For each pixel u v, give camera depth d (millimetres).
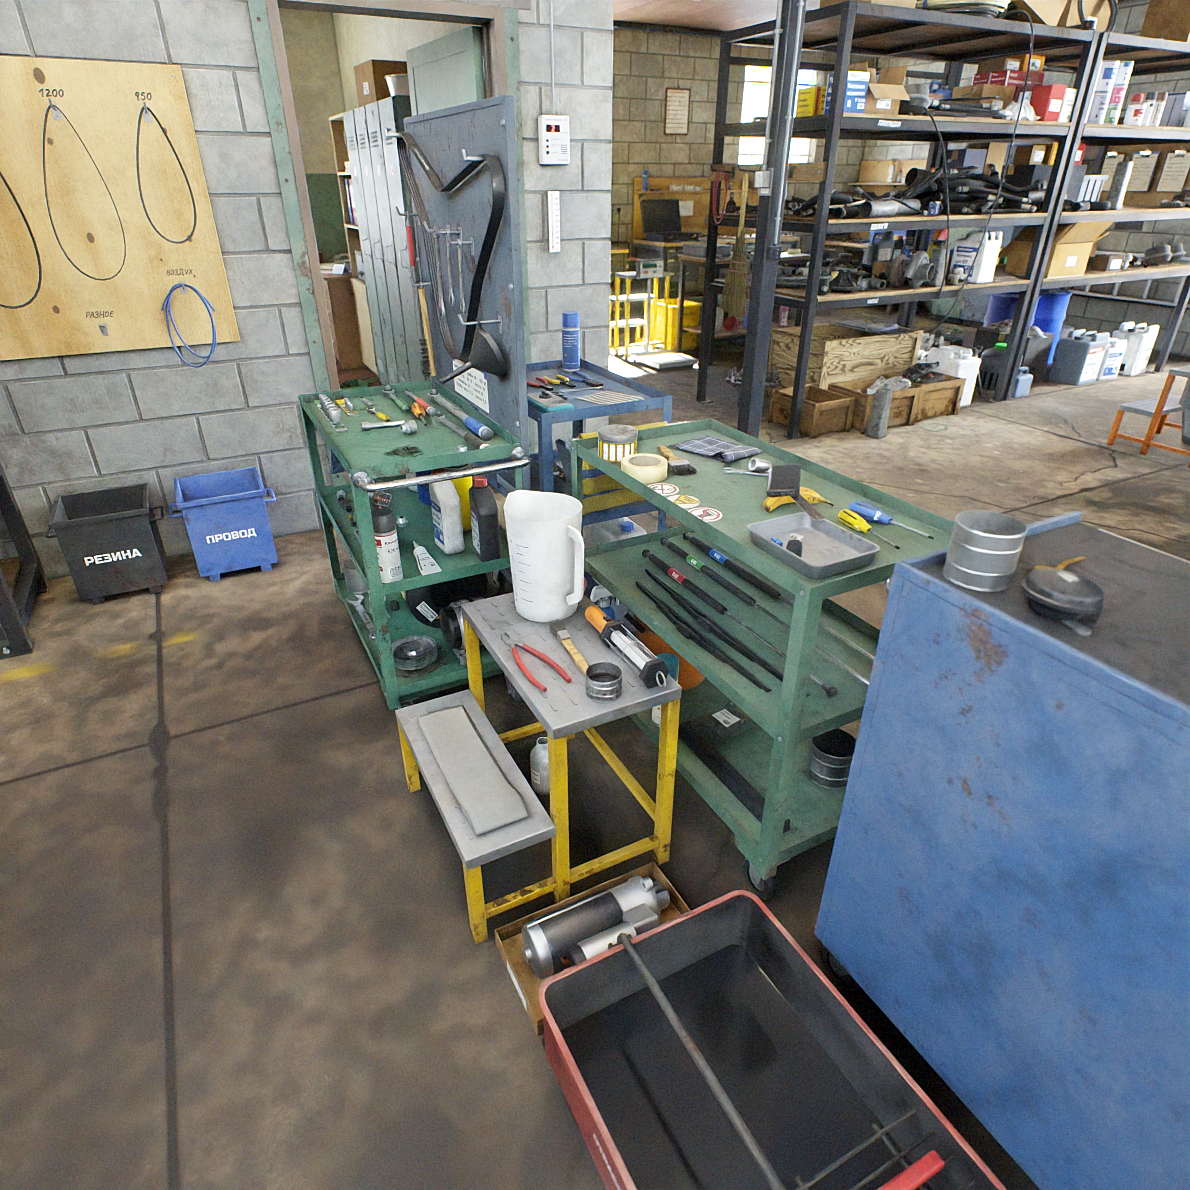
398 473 1847
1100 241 7392
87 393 2899
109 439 2999
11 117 2465
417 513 2447
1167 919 856
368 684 2467
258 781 2071
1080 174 5555
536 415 2171
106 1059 1417
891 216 4422
